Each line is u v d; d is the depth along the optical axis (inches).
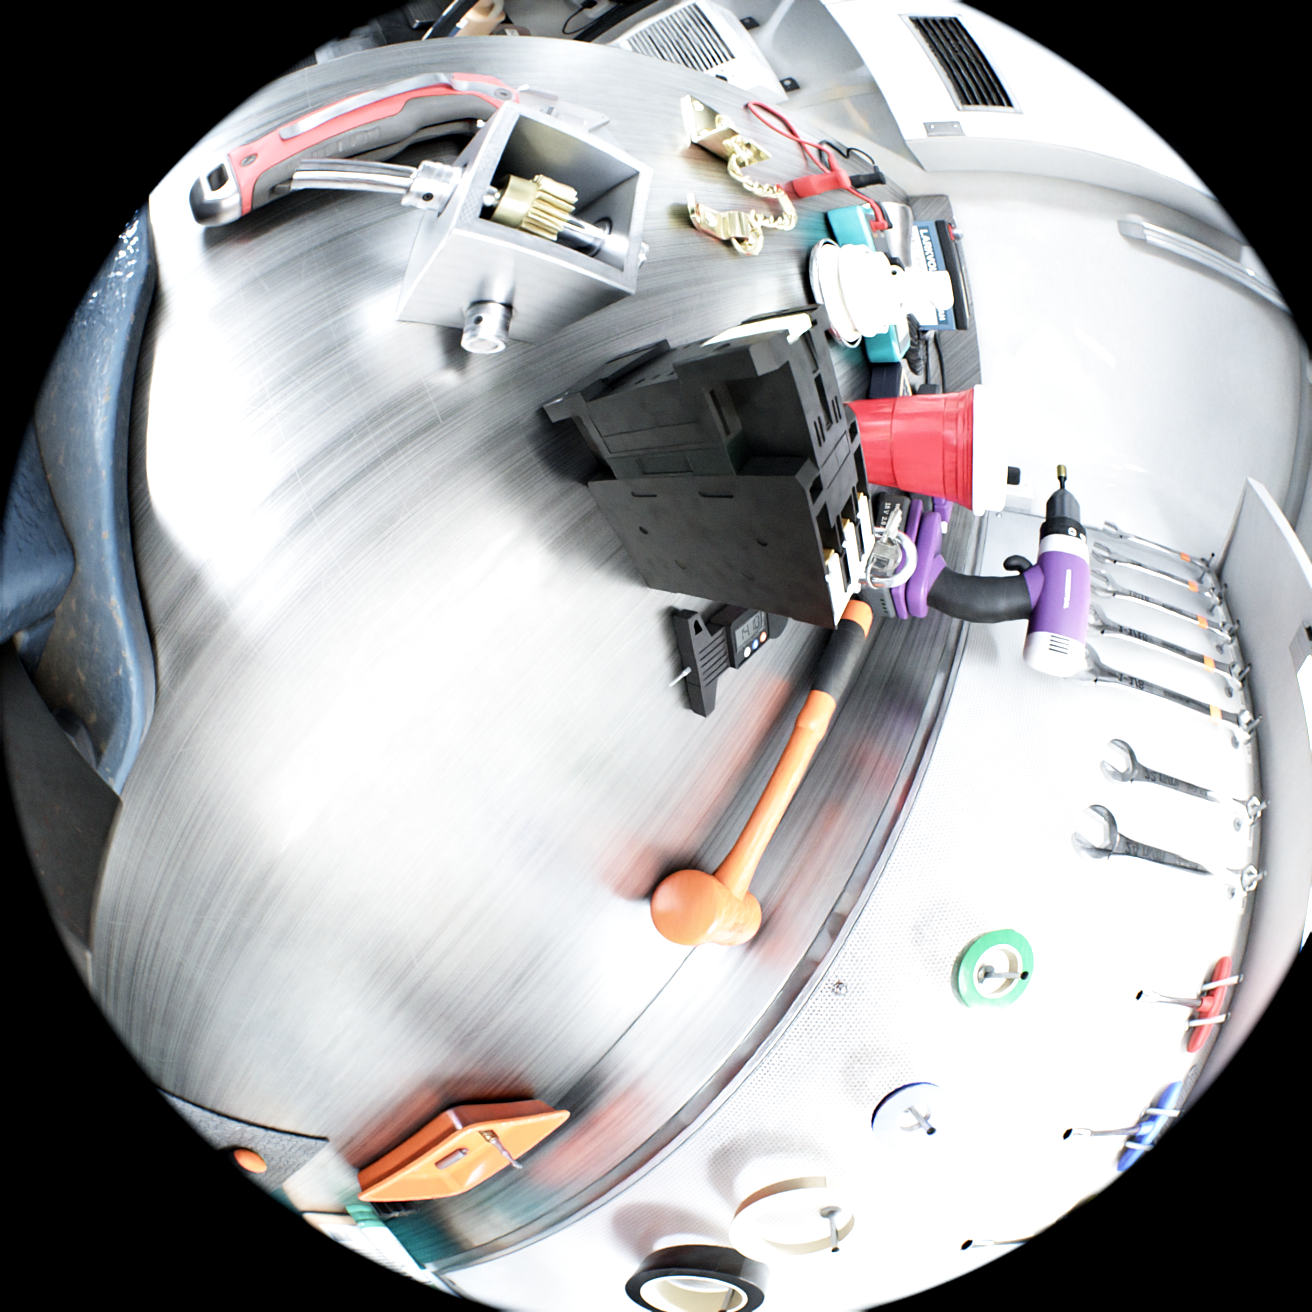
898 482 10.76
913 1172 3.68
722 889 9.10
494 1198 4.45
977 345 23.71
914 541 14.57
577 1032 8.63
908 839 13.35
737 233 5.91
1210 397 9.44
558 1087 8.61
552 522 5.48
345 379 2.91
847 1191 3.40
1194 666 9.94
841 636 13.67
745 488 4.13
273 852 3.04
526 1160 6.48
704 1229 3.58
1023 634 16.37
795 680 12.93
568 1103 8.73
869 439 10.40
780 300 8.11
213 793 2.44
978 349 23.91
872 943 10.76
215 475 2.11
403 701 4.37
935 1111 4.78
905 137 9.09
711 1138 6.97
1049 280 15.34
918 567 14.22
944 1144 4.14
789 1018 9.75
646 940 10.05
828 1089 7.45
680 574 6.25
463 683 4.98
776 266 7.68
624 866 8.45
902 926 10.76
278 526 2.84
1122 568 15.62
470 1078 5.70
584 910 7.75
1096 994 5.33
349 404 3.06
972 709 15.20
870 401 10.53
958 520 23.81
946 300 7.97
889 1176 3.91
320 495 3.13
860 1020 8.96
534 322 3.79
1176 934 4.43
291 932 3.09
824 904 12.46
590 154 2.27
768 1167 5.81
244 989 2.15
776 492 3.93
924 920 10.58
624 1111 8.32
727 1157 6.23
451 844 5.16
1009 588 12.32
